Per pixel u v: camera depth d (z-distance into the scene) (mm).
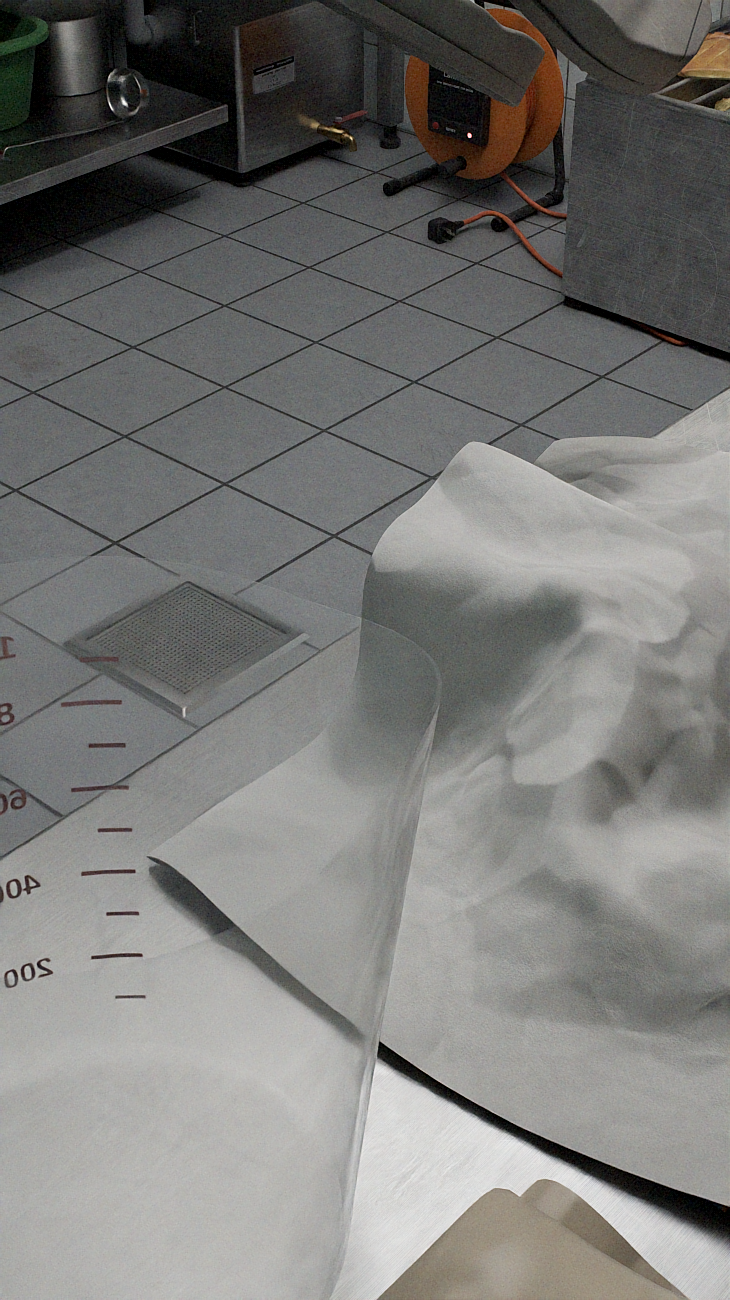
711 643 487
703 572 507
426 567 497
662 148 2647
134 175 3369
